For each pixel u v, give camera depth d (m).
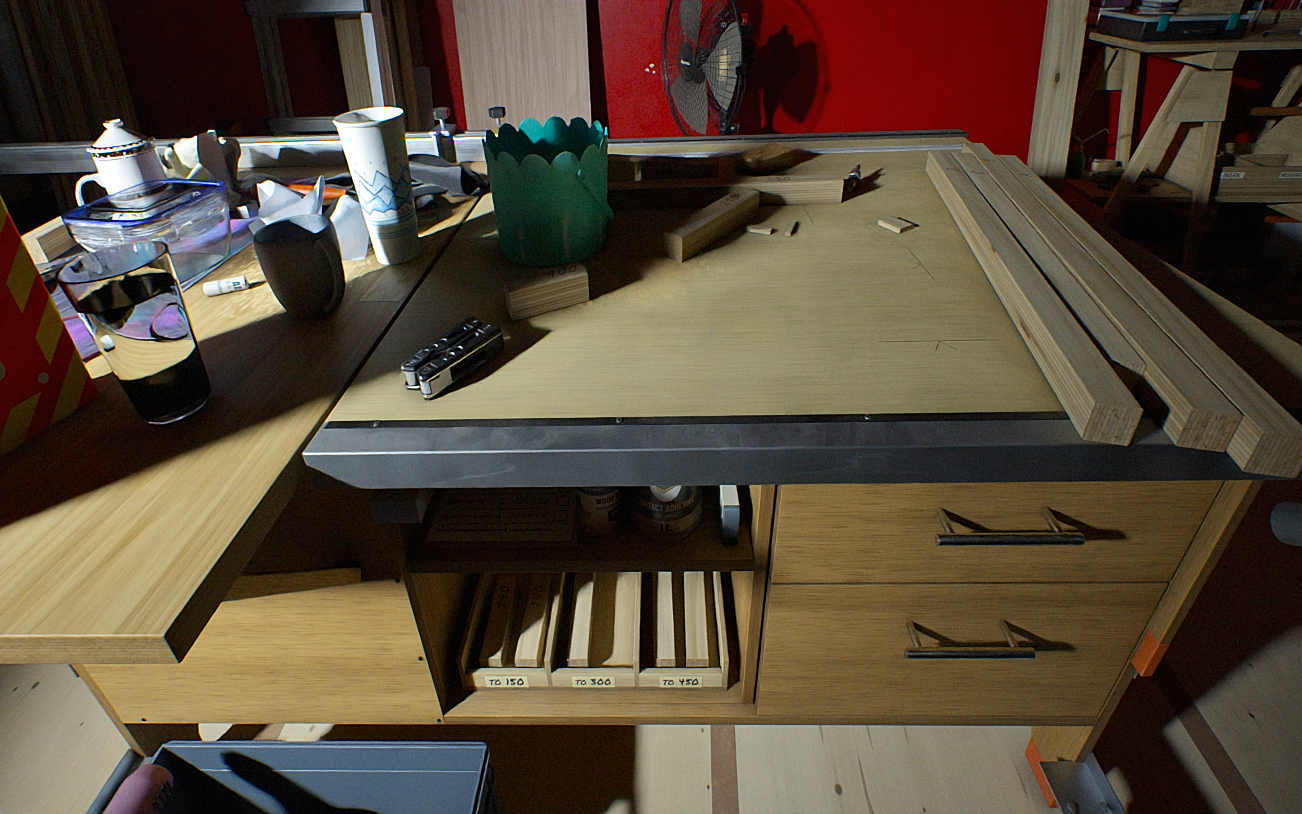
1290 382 0.536
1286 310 2.167
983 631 0.760
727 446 0.484
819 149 1.179
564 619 0.974
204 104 2.599
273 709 0.867
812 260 0.772
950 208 0.884
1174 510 0.663
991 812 0.954
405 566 0.744
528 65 2.456
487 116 2.540
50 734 1.097
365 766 0.876
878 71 2.480
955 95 2.496
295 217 0.698
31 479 0.484
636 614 0.914
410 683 0.833
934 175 0.990
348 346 0.635
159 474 0.484
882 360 0.583
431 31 2.555
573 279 0.679
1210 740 1.028
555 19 2.388
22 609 0.386
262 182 0.795
